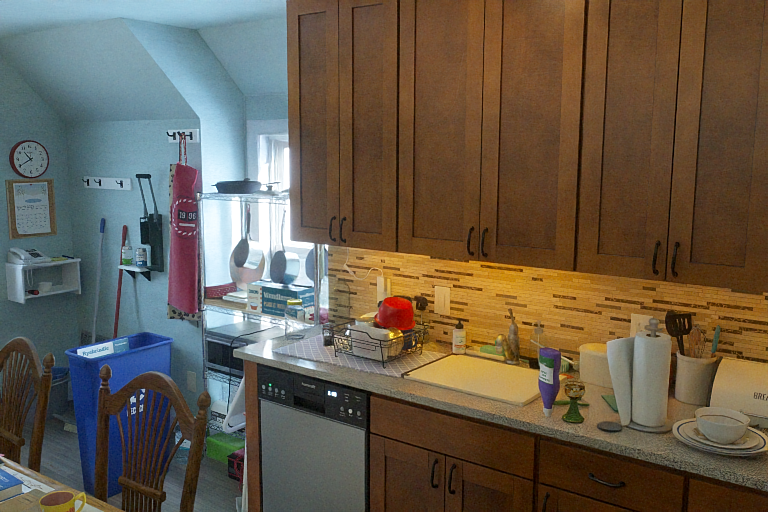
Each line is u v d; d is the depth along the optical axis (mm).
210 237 4296
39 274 4942
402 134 2899
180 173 4117
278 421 3094
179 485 3889
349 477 2886
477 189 2727
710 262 2275
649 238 2370
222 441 4175
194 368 4458
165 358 3921
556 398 2579
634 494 2195
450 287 3228
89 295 5062
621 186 2412
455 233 2816
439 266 3248
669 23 2256
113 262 4841
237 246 4047
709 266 2270
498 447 2461
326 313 3754
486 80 2652
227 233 4398
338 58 3047
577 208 2518
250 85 4292
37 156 4828
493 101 2645
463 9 2682
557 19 2475
